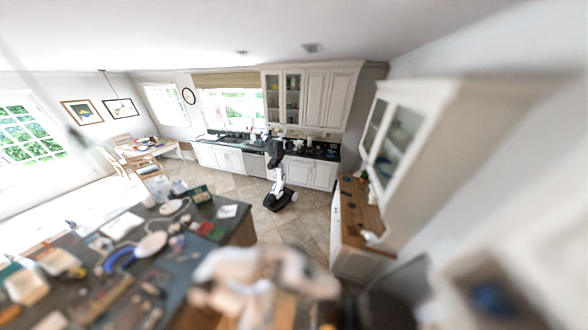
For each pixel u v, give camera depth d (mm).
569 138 399
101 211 2282
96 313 785
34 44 954
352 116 2560
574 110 395
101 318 787
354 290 1587
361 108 2446
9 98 2273
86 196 2923
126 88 3674
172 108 3743
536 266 263
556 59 444
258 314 634
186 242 1187
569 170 242
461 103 547
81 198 2870
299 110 2479
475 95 510
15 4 484
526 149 492
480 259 375
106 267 1001
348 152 2953
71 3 506
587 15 381
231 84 2876
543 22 477
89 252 1109
